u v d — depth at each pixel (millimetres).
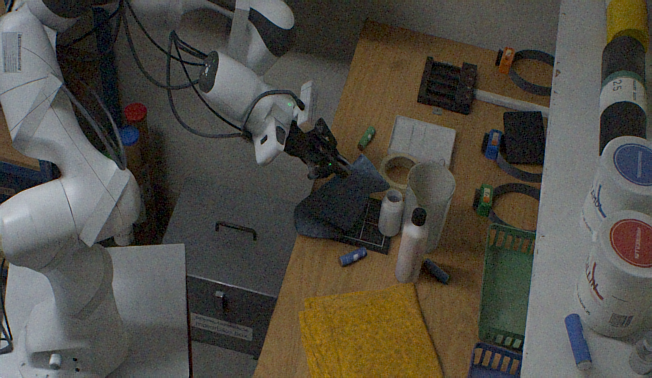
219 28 2464
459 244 1874
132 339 1750
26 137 1398
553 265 1121
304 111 1618
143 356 1729
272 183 2831
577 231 1155
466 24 2237
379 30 2259
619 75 1240
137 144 2593
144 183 2808
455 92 2129
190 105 2696
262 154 1635
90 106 2819
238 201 2705
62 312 1594
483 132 2069
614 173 1067
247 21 1572
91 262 1543
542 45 2216
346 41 2376
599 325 1055
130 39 1516
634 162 1079
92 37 2615
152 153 2890
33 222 1402
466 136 2058
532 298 1090
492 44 2255
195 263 2564
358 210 1831
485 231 1898
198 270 2550
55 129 1405
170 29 1568
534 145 2008
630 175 1066
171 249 1881
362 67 2174
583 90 1313
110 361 1690
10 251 1409
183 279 1839
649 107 1300
